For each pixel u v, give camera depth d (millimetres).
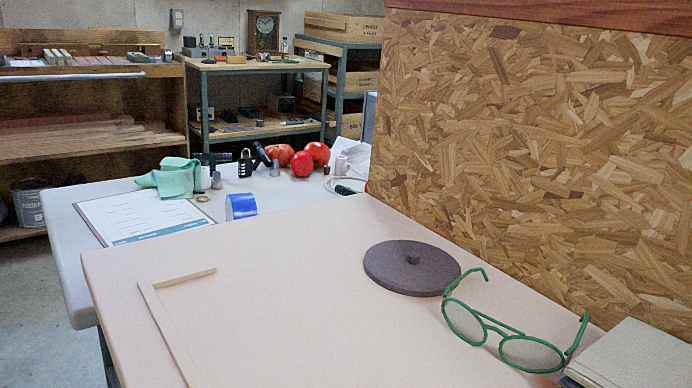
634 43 499
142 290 567
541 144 609
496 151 669
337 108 2818
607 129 537
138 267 626
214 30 2764
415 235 776
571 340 553
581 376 428
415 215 833
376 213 845
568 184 588
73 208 1028
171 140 2287
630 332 491
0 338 1641
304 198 1176
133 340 497
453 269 661
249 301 576
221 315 547
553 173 602
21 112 2129
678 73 470
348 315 566
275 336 521
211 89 2884
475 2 652
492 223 697
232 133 2497
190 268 620
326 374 474
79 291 757
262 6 2883
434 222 797
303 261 673
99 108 2318
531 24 592
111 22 2433
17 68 1810
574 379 434
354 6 3273
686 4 453
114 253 654
